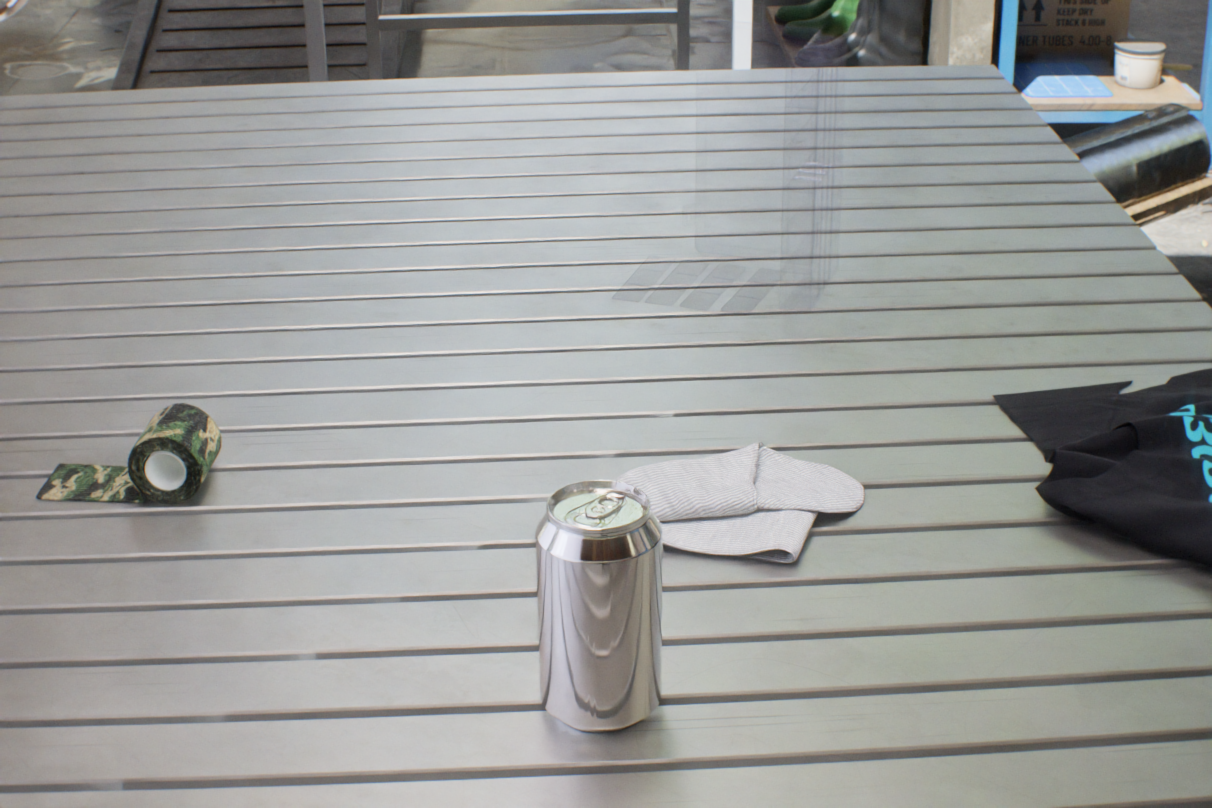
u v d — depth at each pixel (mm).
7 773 989
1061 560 1174
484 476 1286
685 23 5209
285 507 1255
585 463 1301
